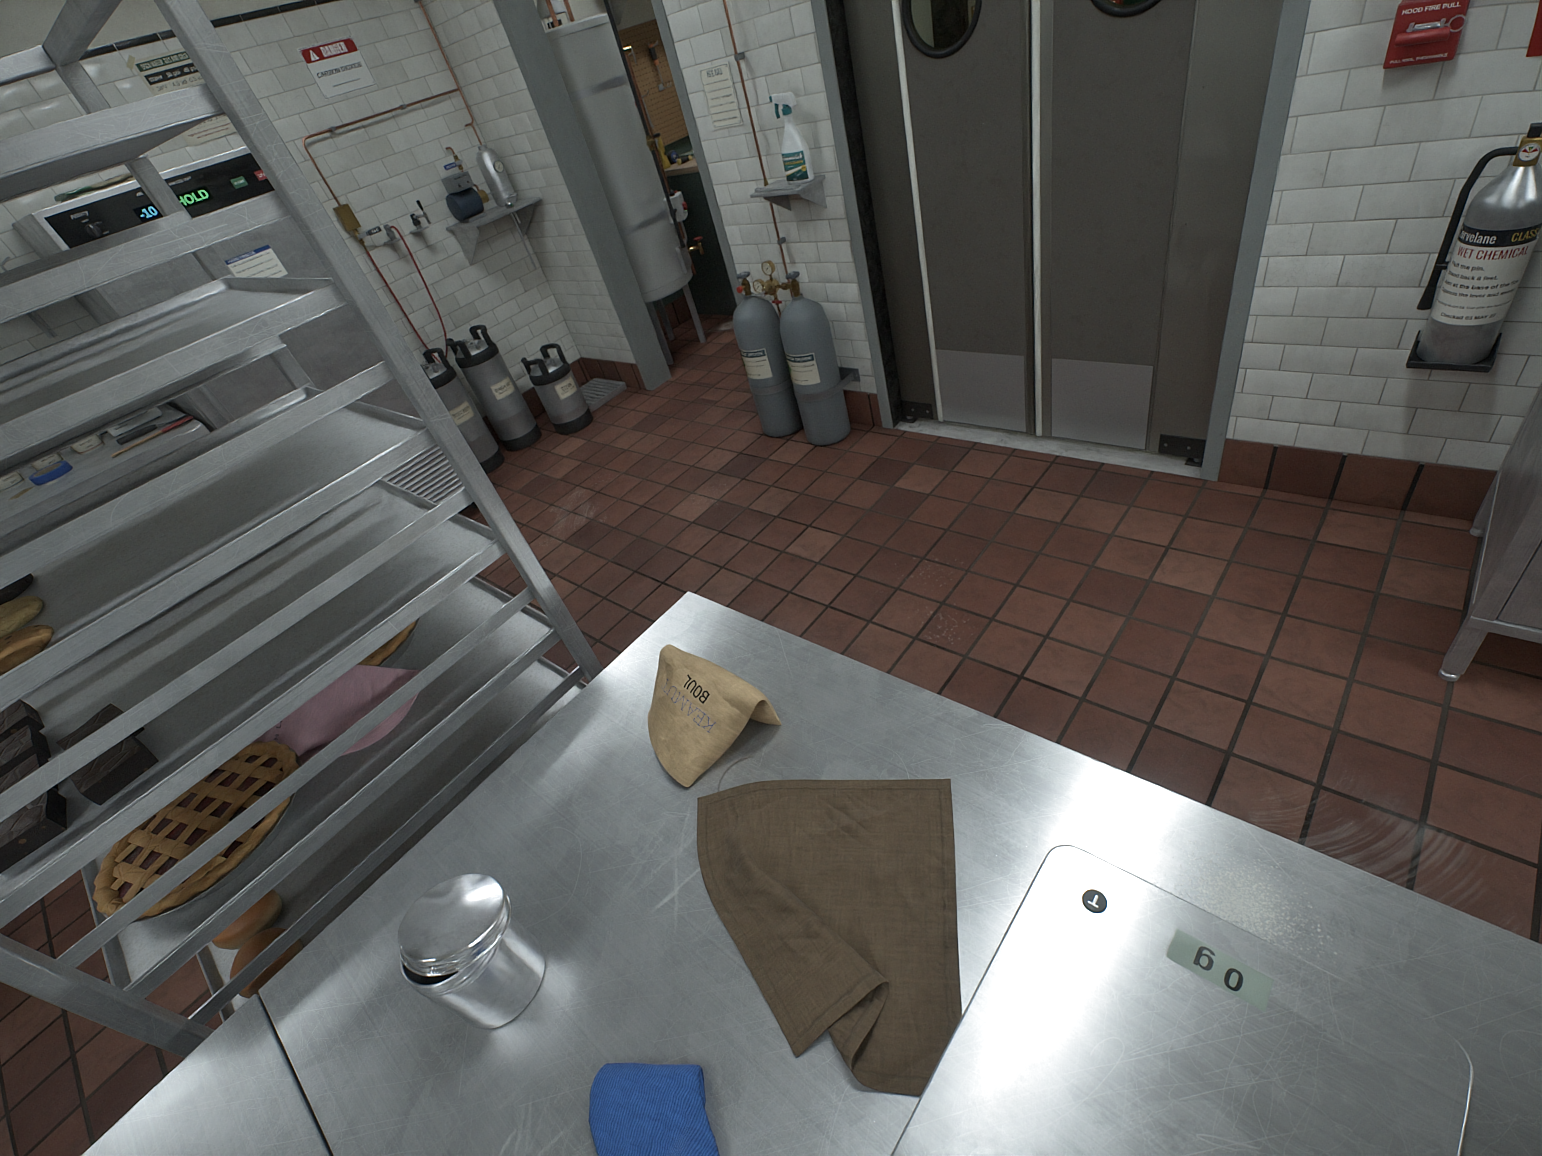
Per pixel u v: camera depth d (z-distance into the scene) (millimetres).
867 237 2519
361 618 895
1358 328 1772
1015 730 715
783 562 2481
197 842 847
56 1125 1586
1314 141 1607
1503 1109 431
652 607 2473
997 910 589
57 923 2048
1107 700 1739
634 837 731
